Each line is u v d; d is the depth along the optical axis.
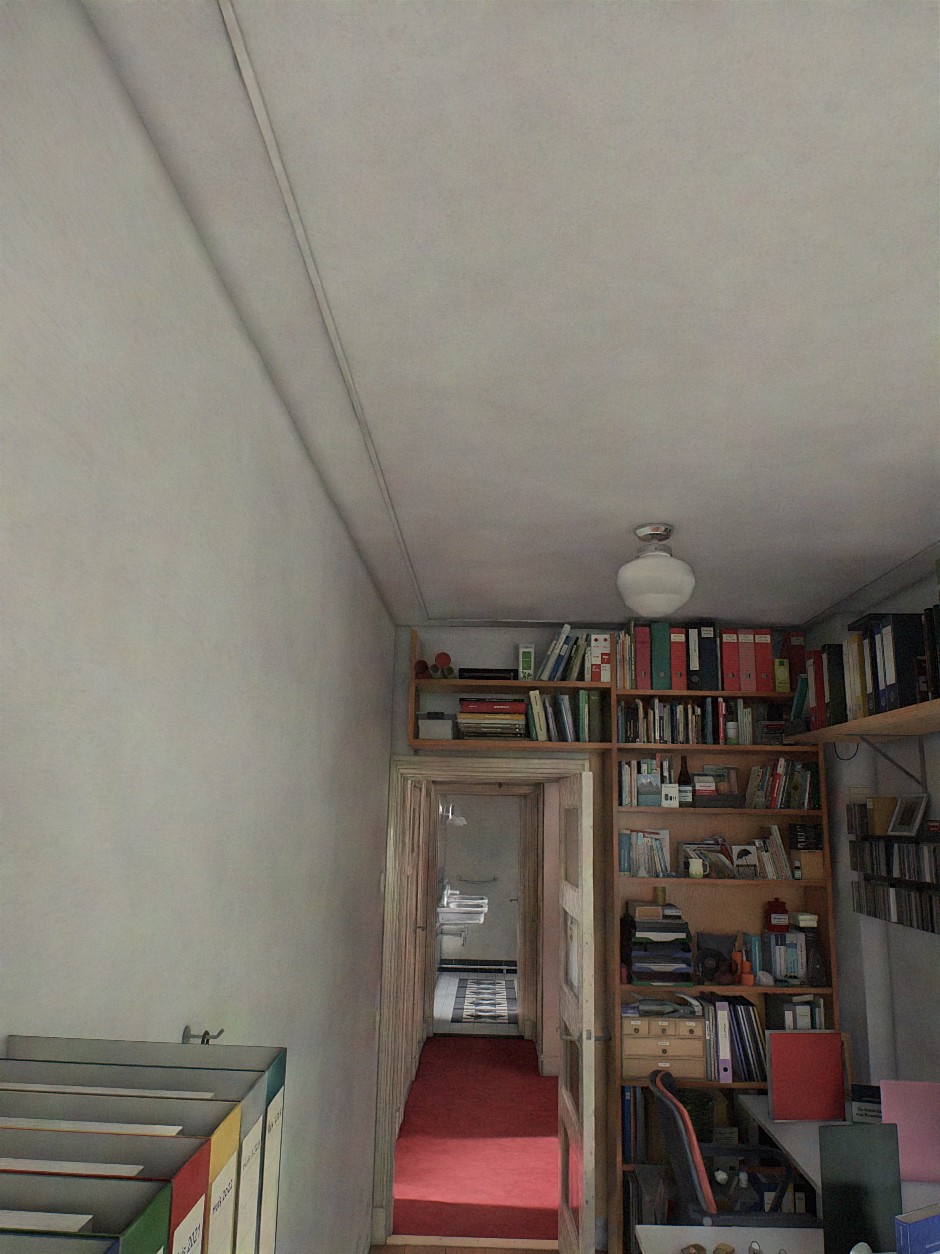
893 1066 3.363
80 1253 0.451
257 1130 0.730
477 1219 3.886
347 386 1.843
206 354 1.422
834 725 3.117
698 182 1.233
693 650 3.881
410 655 4.217
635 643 3.928
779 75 1.048
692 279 1.460
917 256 1.381
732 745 3.799
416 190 1.263
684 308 1.544
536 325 1.611
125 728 1.132
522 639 4.222
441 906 8.705
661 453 2.167
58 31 0.917
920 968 3.189
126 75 1.067
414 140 1.168
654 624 3.936
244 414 1.644
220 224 1.345
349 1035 3.009
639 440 2.095
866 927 3.480
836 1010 3.547
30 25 0.862
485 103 1.103
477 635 4.232
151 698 1.217
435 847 7.435
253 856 1.756
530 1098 5.591
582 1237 2.954
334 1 0.964
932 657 2.451
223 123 1.143
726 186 1.240
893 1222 2.213
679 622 4.042
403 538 2.889
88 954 1.032
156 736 1.238
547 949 6.290
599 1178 3.689
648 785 3.794
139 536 1.167
